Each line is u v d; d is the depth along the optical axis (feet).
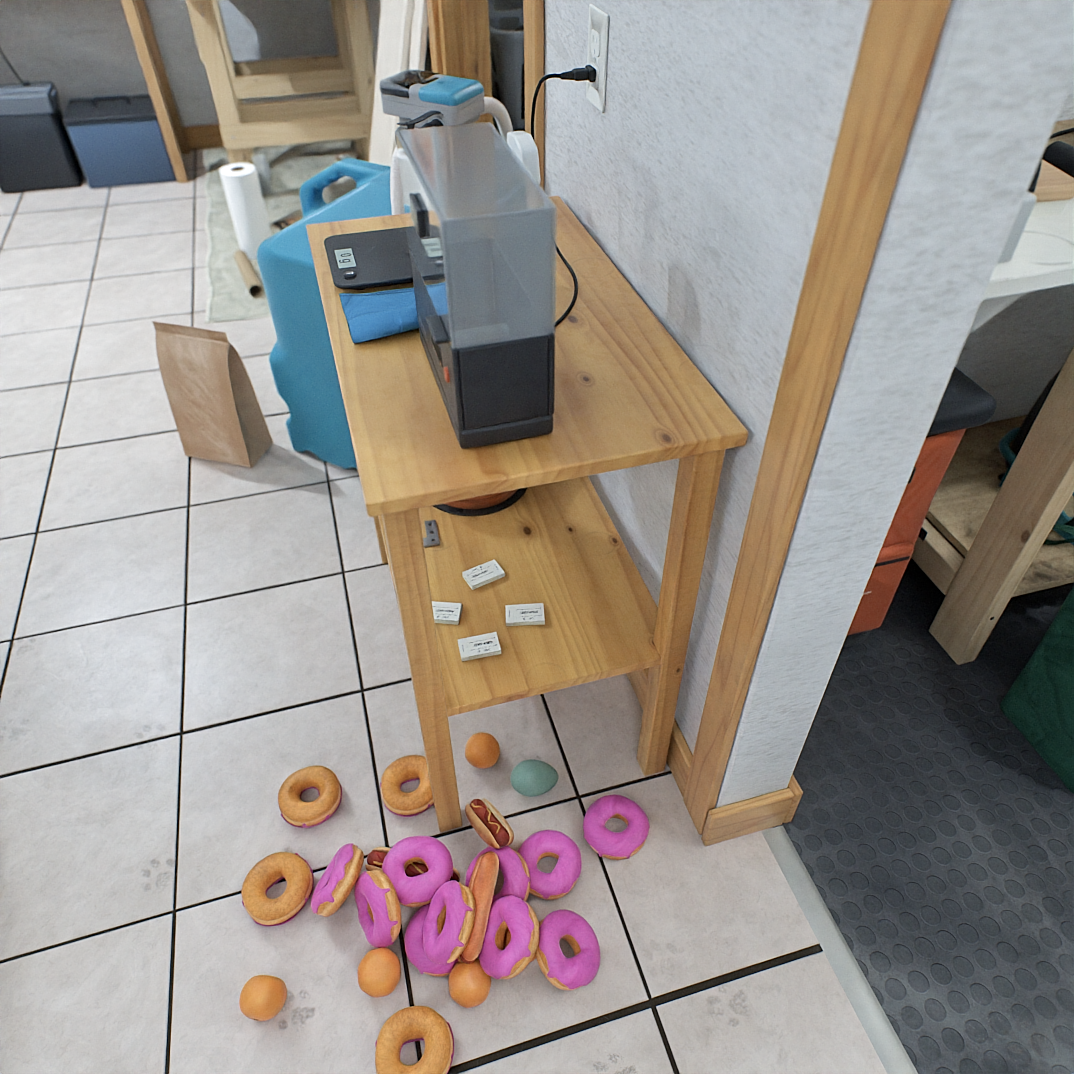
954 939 3.942
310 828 4.353
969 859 4.221
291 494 6.339
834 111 2.211
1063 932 3.969
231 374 6.240
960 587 4.938
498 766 4.609
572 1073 3.548
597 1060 3.582
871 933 3.959
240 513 6.181
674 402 3.073
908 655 5.168
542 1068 3.562
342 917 4.021
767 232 2.635
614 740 4.727
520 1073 3.549
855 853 4.241
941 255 2.194
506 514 4.594
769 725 3.687
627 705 4.902
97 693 4.997
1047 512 4.245
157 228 9.927
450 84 4.841
